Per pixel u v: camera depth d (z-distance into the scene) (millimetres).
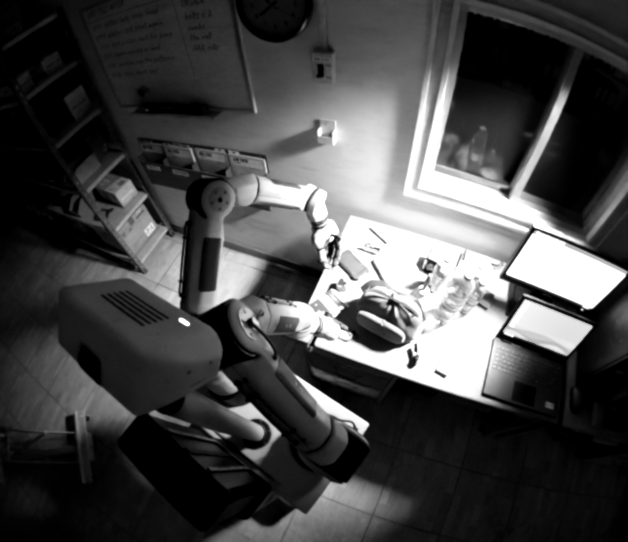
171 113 1350
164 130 1569
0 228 2956
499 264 1281
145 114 1380
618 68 527
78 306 252
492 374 1063
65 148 1776
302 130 1266
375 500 1475
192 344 276
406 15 730
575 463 1403
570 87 676
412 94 948
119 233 2073
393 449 1616
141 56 1152
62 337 271
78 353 261
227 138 1464
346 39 868
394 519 1409
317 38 898
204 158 1636
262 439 841
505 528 1287
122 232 2096
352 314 1255
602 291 900
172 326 282
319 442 569
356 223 1501
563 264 922
